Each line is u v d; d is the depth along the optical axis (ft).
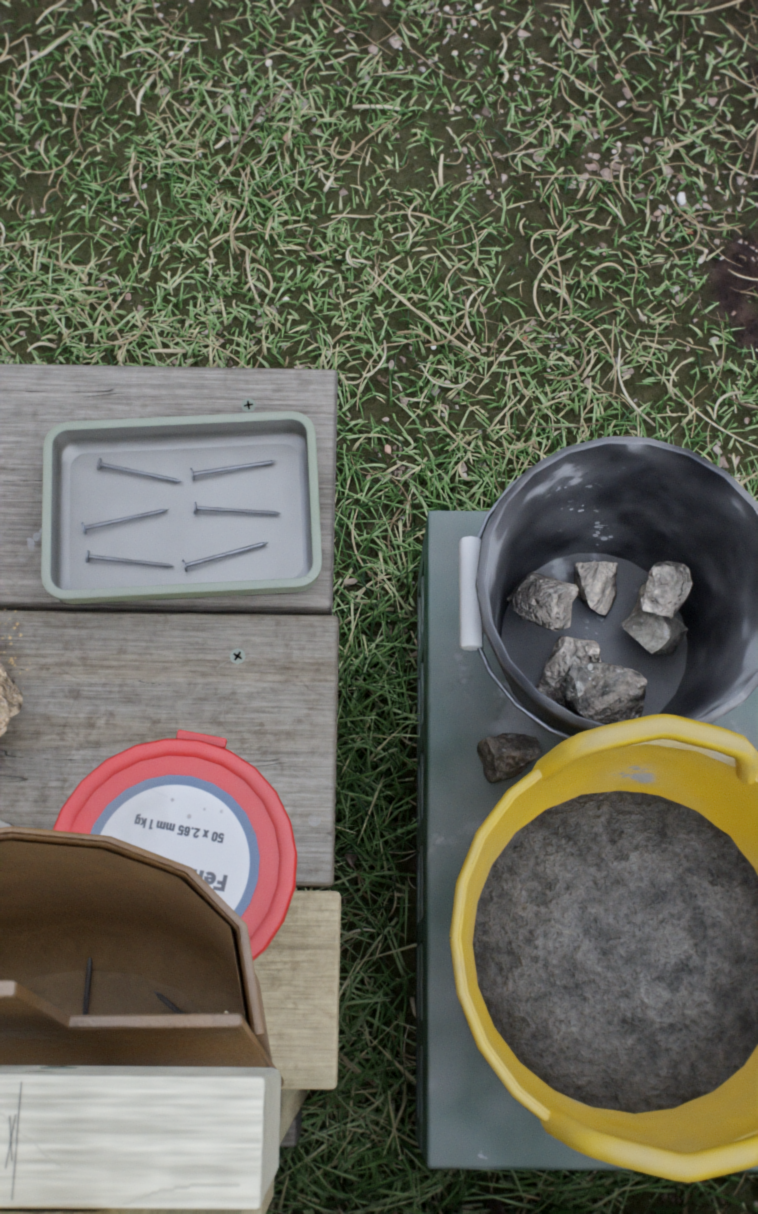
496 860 3.455
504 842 3.417
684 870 3.453
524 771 3.855
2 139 5.334
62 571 2.475
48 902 1.695
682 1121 3.177
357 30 5.515
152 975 1.836
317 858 2.352
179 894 1.512
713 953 3.402
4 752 2.394
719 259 5.246
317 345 5.095
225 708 2.425
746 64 5.491
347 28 5.520
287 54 5.475
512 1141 3.572
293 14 5.532
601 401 5.018
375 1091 4.295
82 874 1.551
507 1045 3.333
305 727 2.418
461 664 3.941
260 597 2.484
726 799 3.346
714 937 3.414
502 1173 4.209
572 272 5.206
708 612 3.813
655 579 3.749
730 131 5.408
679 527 3.753
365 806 4.534
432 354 5.103
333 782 2.393
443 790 3.834
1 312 5.074
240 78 5.439
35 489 2.535
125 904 1.685
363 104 5.408
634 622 3.862
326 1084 2.245
